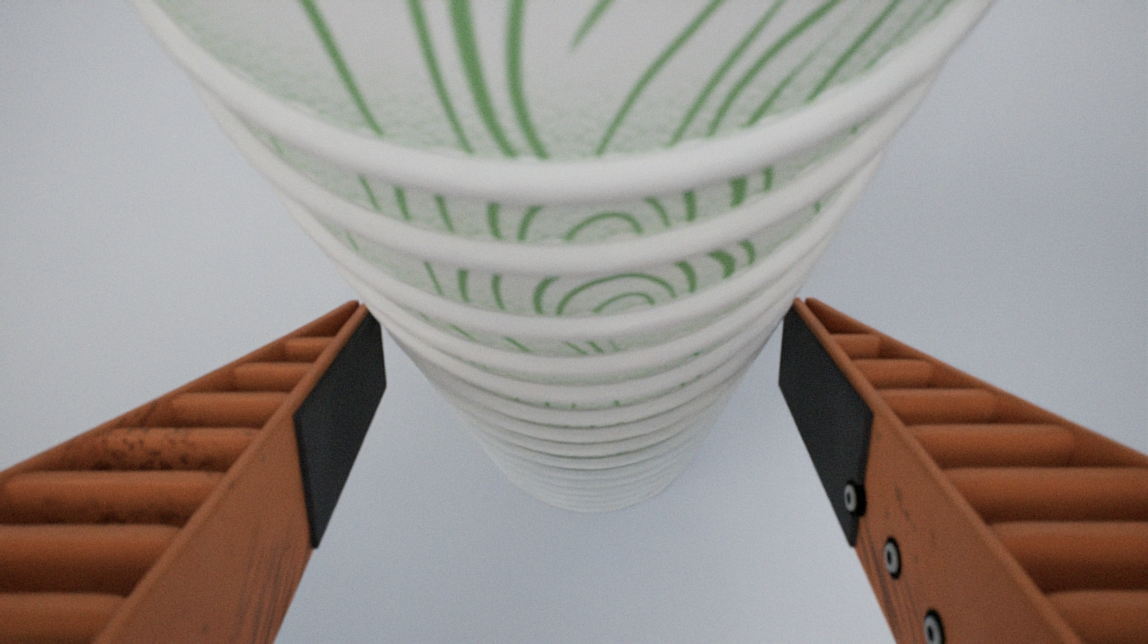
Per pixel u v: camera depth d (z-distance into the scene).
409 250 0.070
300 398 0.105
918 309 0.289
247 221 0.309
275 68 0.055
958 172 0.306
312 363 0.116
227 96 0.058
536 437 0.146
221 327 0.295
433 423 0.281
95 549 0.077
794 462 0.273
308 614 0.262
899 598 0.094
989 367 0.281
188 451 0.096
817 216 0.089
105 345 0.294
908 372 0.114
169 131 0.323
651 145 0.055
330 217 0.071
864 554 0.105
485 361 0.102
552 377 0.113
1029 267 0.292
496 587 0.263
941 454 0.096
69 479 0.087
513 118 0.052
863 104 0.056
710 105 0.053
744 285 0.087
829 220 0.089
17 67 0.336
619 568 0.263
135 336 0.295
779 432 0.276
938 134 0.311
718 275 0.085
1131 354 0.281
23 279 0.304
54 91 0.331
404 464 0.277
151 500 0.087
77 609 0.067
